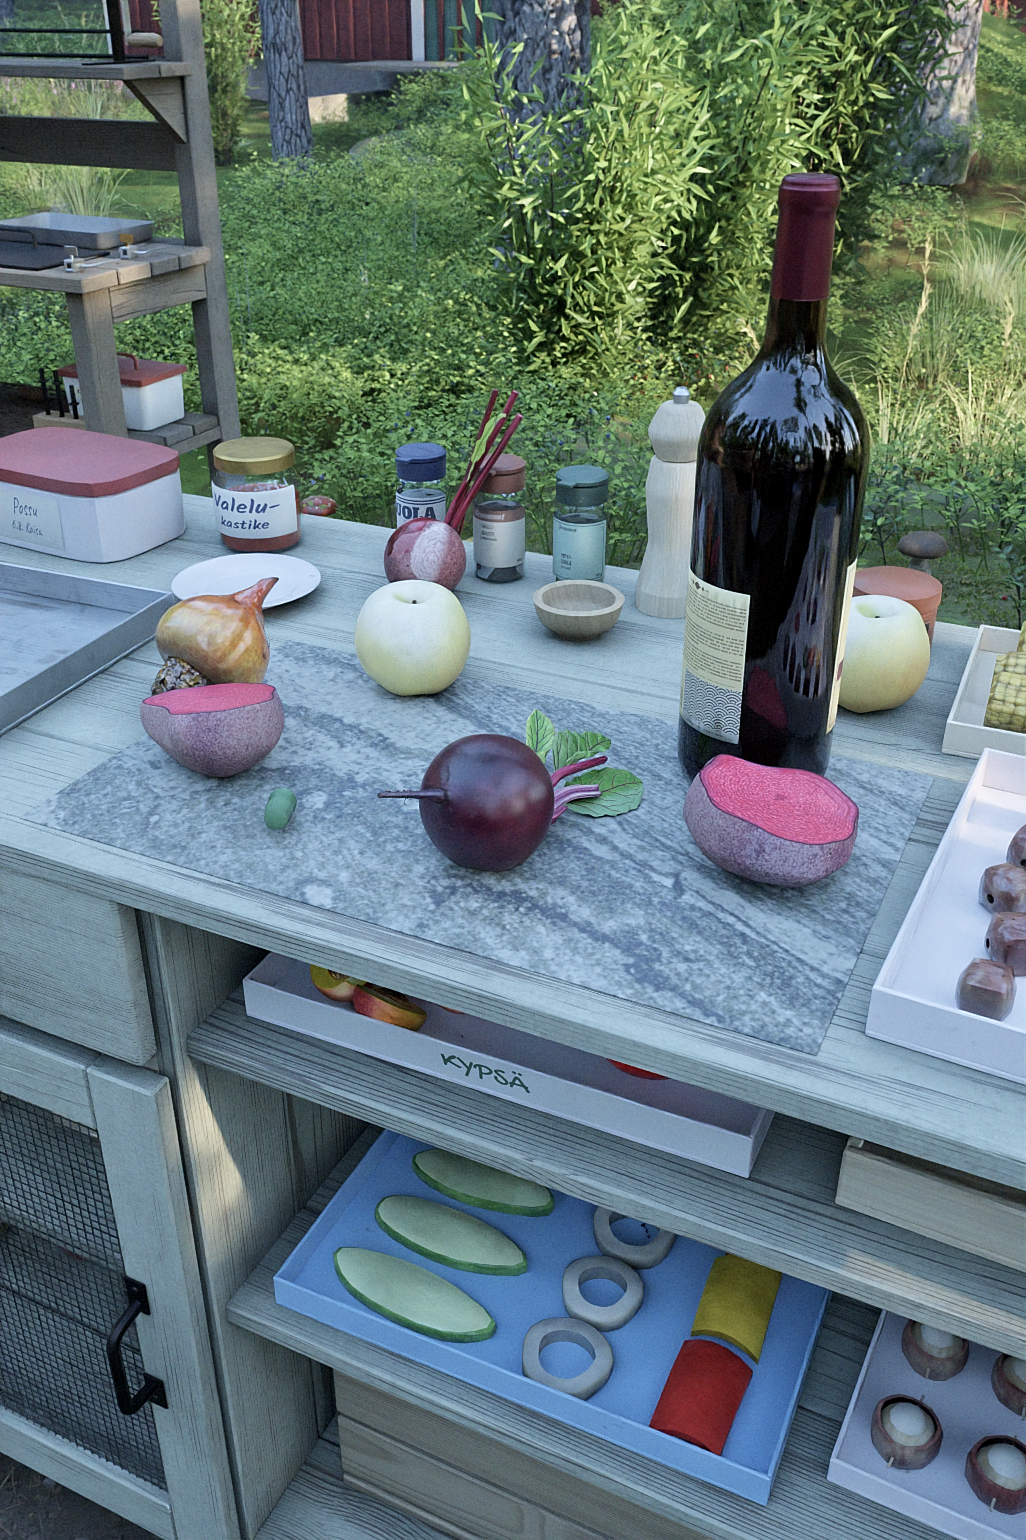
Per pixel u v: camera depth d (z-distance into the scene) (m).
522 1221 1.075
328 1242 1.058
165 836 0.825
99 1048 0.876
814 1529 0.864
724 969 0.712
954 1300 0.707
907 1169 0.732
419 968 0.714
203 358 2.874
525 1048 0.871
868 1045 0.662
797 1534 0.861
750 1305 0.984
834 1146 0.802
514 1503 1.082
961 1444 0.910
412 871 0.792
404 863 0.799
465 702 0.980
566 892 0.773
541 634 1.086
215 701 0.867
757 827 0.738
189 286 2.745
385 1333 0.970
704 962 0.717
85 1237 1.011
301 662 1.040
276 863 0.799
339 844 0.817
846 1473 0.880
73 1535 1.272
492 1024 0.891
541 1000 0.691
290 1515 1.162
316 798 0.864
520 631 1.091
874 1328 0.994
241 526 1.223
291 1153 1.057
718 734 0.832
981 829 0.825
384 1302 0.996
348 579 1.189
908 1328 0.959
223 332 2.873
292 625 1.102
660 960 0.719
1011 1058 0.634
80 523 1.206
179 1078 0.893
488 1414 0.934
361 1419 1.127
